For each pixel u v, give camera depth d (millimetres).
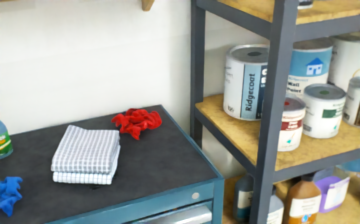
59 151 919
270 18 803
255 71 1087
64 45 1112
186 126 1393
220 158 1522
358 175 1515
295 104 1000
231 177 1592
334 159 1019
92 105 1231
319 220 1327
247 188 1260
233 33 1276
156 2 1141
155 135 1100
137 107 1289
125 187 903
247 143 1062
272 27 797
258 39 1319
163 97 1304
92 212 841
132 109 1192
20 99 1144
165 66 1251
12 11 1024
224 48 1292
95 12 1097
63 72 1149
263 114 896
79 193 893
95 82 1197
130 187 902
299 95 1218
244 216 1316
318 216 1344
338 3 864
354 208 1368
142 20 1153
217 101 1295
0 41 1050
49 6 1049
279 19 769
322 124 1040
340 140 1049
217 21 1236
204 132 1433
